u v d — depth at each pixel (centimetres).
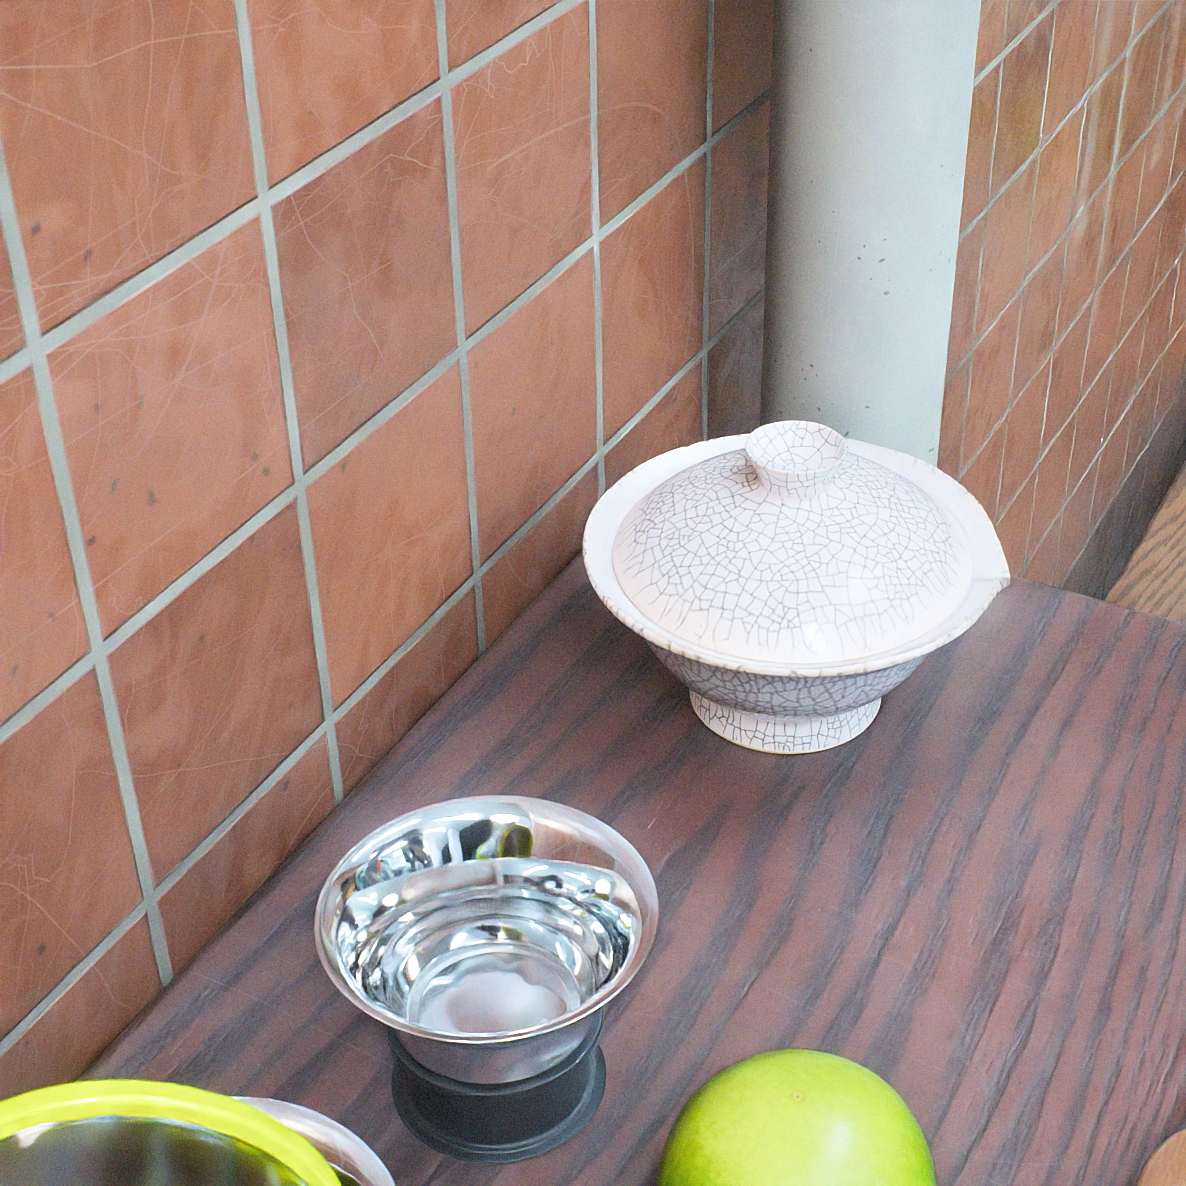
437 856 46.8
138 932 48.7
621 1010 49.1
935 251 65.3
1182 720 57.6
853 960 50.3
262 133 44.4
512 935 47.6
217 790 50.1
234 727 50.0
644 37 59.4
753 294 72.5
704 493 55.0
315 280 47.8
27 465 40.6
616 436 65.4
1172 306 143.1
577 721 57.9
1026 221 102.4
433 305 52.9
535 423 60.0
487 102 52.5
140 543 44.6
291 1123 39.7
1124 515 148.8
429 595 57.1
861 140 62.2
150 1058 48.1
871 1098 40.2
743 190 69.1
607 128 58.9
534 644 60.8
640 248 63.1
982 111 90.7
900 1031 48.5
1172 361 148.9
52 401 40.7
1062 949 50.5
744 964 50.3
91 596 43.6
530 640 60.9
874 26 60.1
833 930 51.1
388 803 55.2
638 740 57.2
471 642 60.2
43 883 44.8
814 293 65.8
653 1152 45.7
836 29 60.4
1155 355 142.5
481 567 59.4
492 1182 45.1
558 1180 45.1
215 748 49.5
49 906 45.3
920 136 62.3
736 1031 48.5
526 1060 43.8
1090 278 118.3
